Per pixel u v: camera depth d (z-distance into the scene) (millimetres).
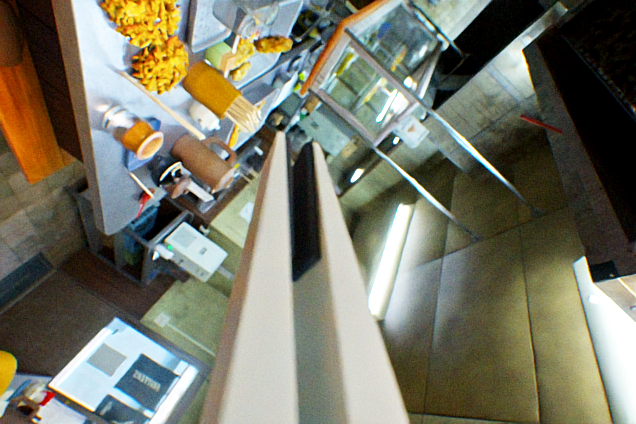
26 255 2416
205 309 3580
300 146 6245
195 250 2602
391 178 3185
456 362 1213
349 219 3640
